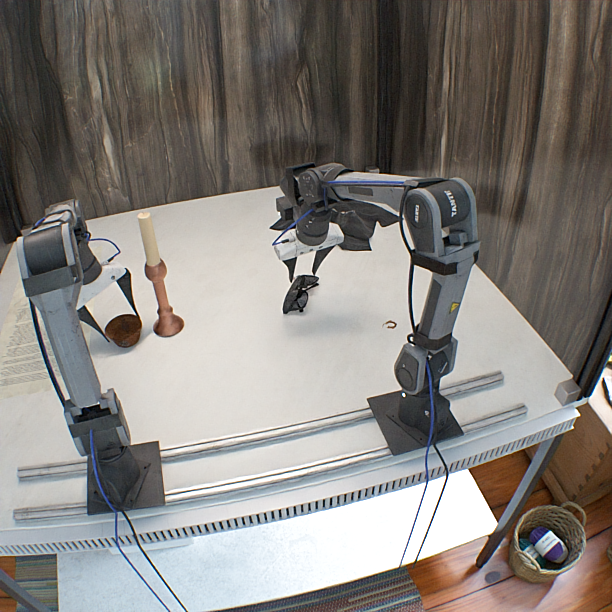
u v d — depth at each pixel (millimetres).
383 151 1720
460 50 1122
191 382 1017
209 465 853
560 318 991
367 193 739
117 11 1248
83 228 915
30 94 1320
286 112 1594
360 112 1652
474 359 1033
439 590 1407
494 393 953
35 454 862
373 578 1462
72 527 744
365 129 1695
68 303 637
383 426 876
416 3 1253
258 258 1377
